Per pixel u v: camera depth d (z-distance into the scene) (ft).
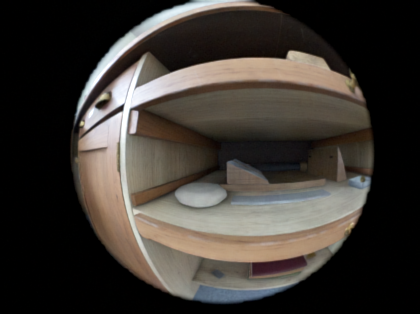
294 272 0.666
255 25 0.361
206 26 0.384
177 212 0.493
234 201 0.619
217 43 0.534
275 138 1.715
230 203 0.630
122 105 0.503
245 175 0.869
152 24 2.377
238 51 0.609
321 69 0.239
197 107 0.570
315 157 1.128
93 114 0.651
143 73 0.508
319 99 0.376
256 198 0.643
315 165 1.123
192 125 0.929
